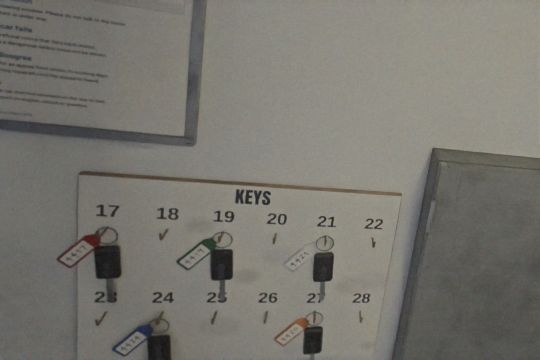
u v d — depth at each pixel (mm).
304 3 676
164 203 693
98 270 684
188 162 697
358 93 731
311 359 819
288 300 786
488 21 750
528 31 771
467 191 747
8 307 691
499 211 772
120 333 731
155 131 663
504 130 811
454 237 764
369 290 818
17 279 684
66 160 656
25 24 591
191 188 696
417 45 733
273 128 714
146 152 679
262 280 764
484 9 743
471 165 748
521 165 789
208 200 707
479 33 752
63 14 598
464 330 822
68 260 676
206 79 672
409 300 809
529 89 801
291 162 735
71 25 603
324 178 755
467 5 735
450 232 760
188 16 633
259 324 785
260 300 773
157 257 712
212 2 646
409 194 800
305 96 712
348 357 861
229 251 726
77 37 608
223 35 661
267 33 675
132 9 615
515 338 855
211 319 727
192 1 629
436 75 754
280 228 747
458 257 777
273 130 715
